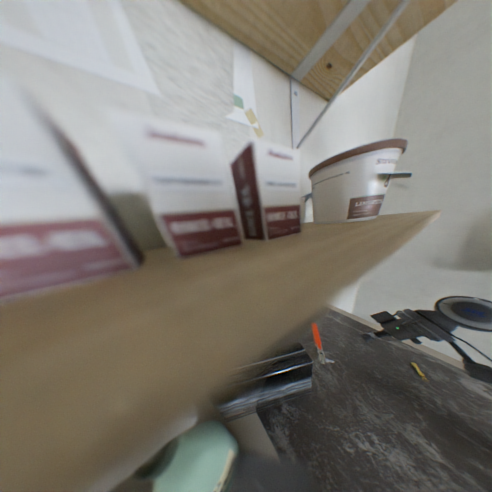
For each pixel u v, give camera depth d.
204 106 0.170
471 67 0.362
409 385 0.252
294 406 0.243
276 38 0.173
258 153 0.096
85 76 0.119
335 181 0.194
